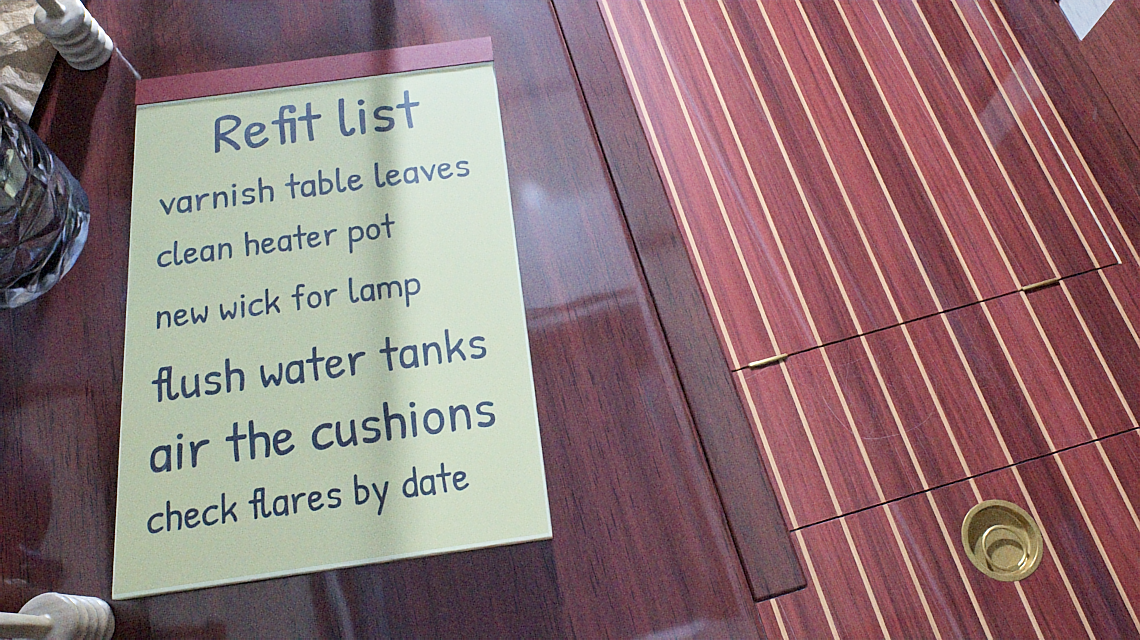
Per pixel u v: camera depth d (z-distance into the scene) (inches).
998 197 46.30
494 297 13.11
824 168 47.11
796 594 39.43
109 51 14.97
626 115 15.64
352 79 14.56
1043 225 45.68
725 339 43.78
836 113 48.32
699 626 11.62
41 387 12.96
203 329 13.01
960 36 49.98
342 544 11.87
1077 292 44.32
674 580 11.83
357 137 14.14
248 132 14.21
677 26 50.58
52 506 12.34
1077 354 43.17
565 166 14.13
